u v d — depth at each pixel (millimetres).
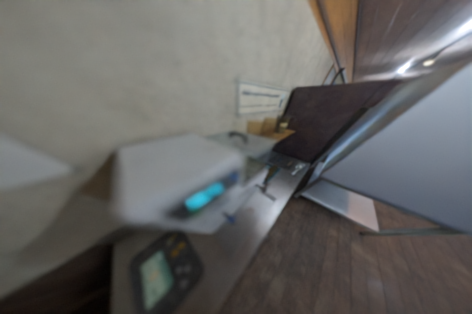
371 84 559
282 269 839
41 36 156
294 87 831
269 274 814
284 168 967
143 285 353
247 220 530
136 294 333
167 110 322
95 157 271
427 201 604
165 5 213
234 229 513
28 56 157
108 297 708
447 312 673
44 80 175
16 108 172
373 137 602
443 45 1334
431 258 907
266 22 377
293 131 947
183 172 173
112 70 214
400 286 767
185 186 150
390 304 698
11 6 135
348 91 627
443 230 640
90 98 215
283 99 802
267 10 355
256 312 667
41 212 261
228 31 313
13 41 146
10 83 159
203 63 316
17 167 202
